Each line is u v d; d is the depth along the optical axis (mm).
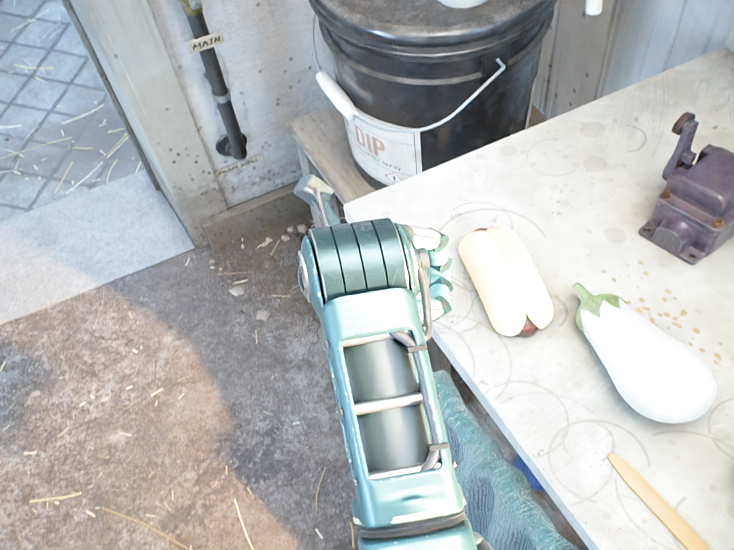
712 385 810
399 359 574
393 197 1040
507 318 898
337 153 1455
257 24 1680
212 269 2075
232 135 1770
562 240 988
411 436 567
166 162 1842
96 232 2155
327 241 571
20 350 1988
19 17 2612
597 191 1023
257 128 1889
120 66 1613
